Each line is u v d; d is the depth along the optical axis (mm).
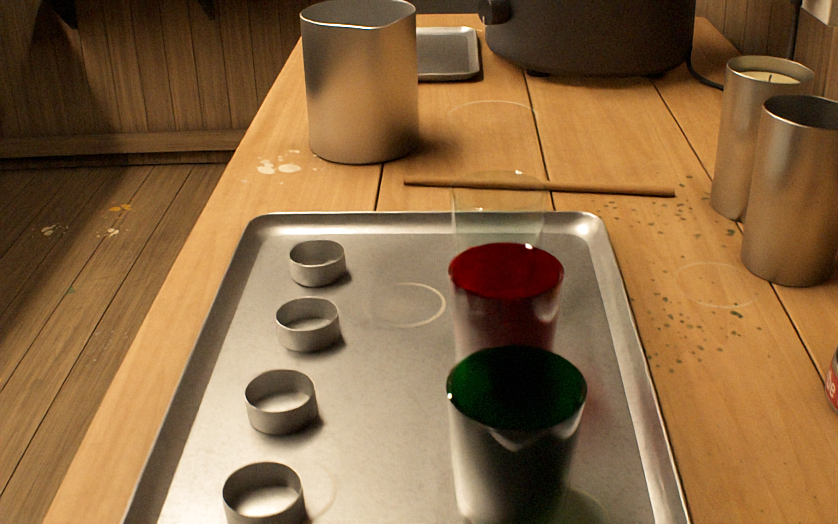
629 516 405
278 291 593
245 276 610
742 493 418
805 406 472
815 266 572
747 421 465
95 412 1847
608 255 602
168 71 2822
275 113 903
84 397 1893
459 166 770
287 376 493
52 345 2071
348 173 765
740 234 648
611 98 912
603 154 784
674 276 599
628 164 764
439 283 595
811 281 578
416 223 662
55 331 2124
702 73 983
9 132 2955
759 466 434
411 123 784
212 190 2799
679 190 716
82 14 2734
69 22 2655
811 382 490
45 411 1852
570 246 632
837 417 462
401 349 531
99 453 462
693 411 475
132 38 2769
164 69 2818
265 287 598
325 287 595
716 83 934
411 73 764
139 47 2784
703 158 772
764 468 432
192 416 481
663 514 402
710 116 863
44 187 2887
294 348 531
